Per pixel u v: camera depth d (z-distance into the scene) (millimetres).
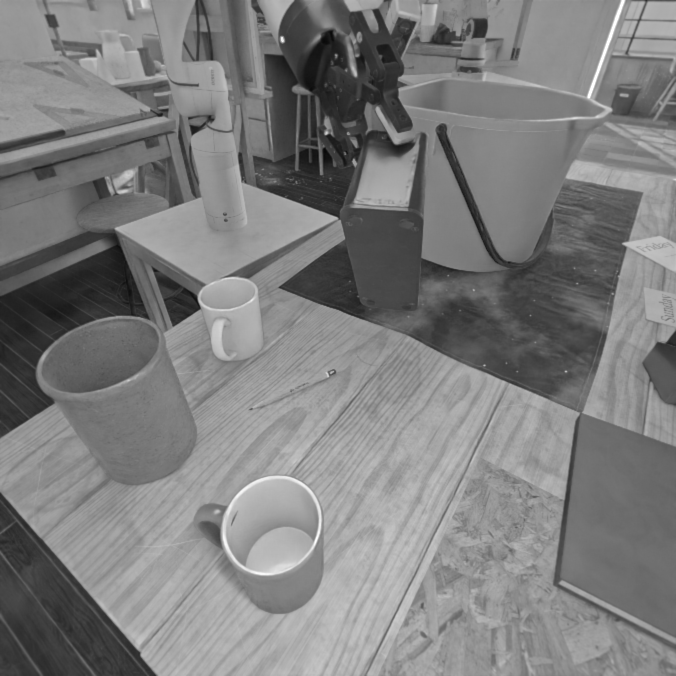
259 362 579
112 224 1422
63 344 395
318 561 318
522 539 389
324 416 506
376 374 560
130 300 1645
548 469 448
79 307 1935
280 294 708
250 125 3445
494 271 759
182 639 333
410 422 498
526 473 445
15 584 1033
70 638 947
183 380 553
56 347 387
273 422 499
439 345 603
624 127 4370
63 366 396
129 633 336
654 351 546
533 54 2673
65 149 1312
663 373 522
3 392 1528
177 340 617
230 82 1867
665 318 649
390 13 389
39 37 1787
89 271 2183
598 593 336
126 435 381
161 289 2049
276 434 486
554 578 357
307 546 381
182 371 566
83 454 466
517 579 362
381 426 493
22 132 1342
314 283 731
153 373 371
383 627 338
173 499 424
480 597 352
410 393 533
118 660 915
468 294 703
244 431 489
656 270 762
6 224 1941
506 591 355
